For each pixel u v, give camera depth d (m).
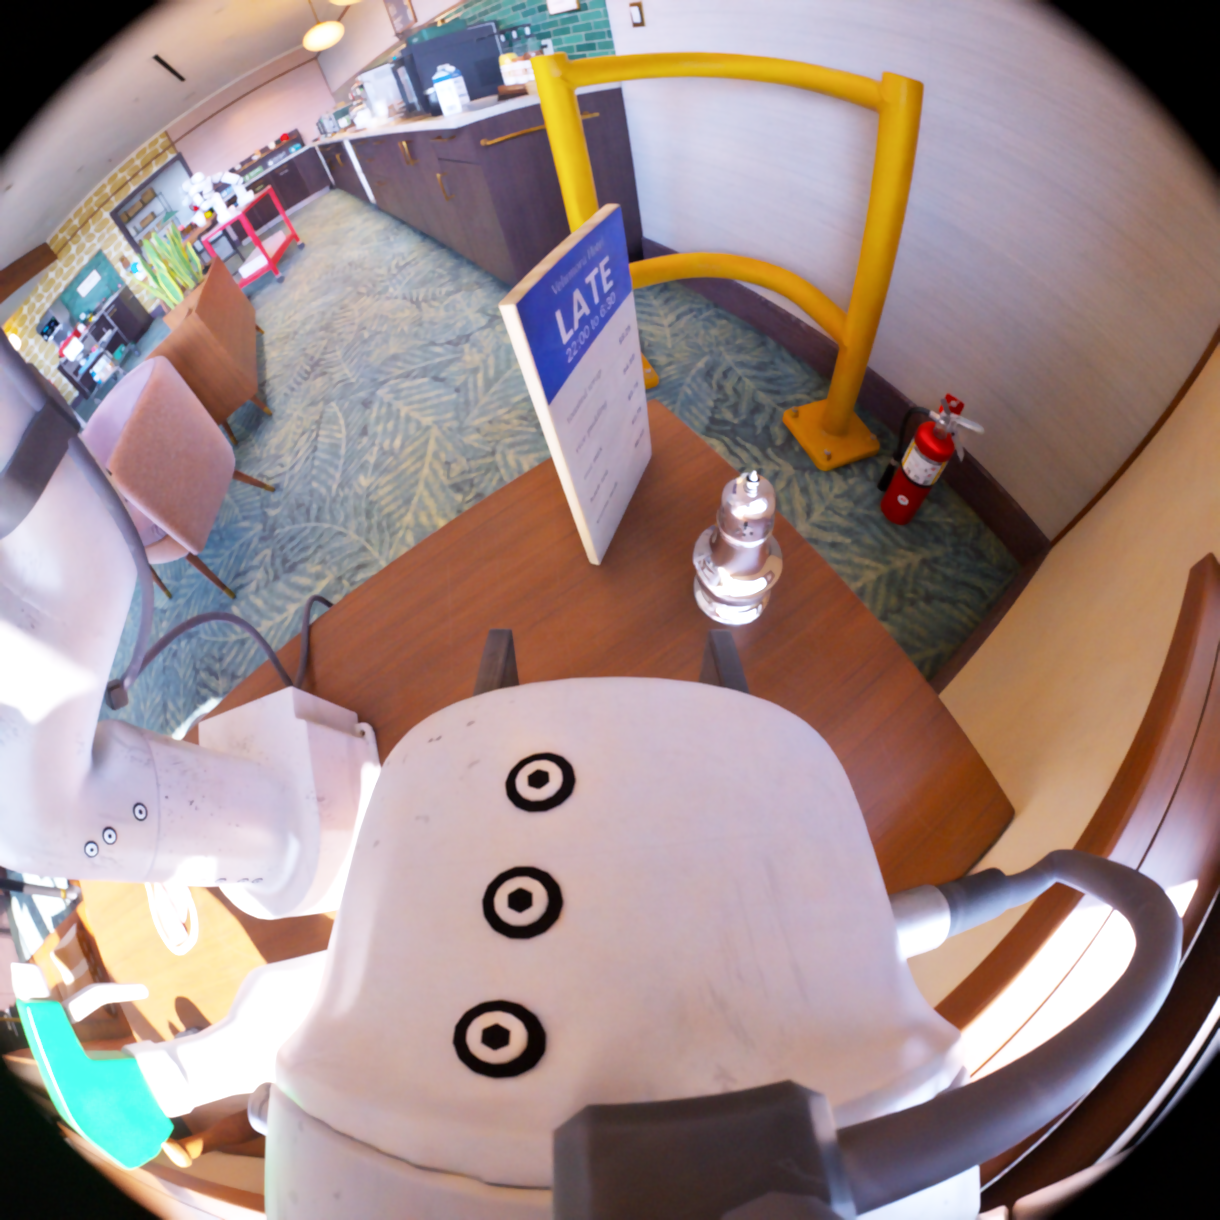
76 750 0.098
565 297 0.183
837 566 1.145
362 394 1.701
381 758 0.314
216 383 1.460
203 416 1.134
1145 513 0.354
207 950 0.258
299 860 0.217
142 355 3.297
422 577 0.365
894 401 1.196
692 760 0.050
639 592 0.335
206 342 1.293
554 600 0.341
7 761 0.061
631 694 0.059
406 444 1.524
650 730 0.053
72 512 0.085
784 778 0.051
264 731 0.251
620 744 0.051
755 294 1.407
